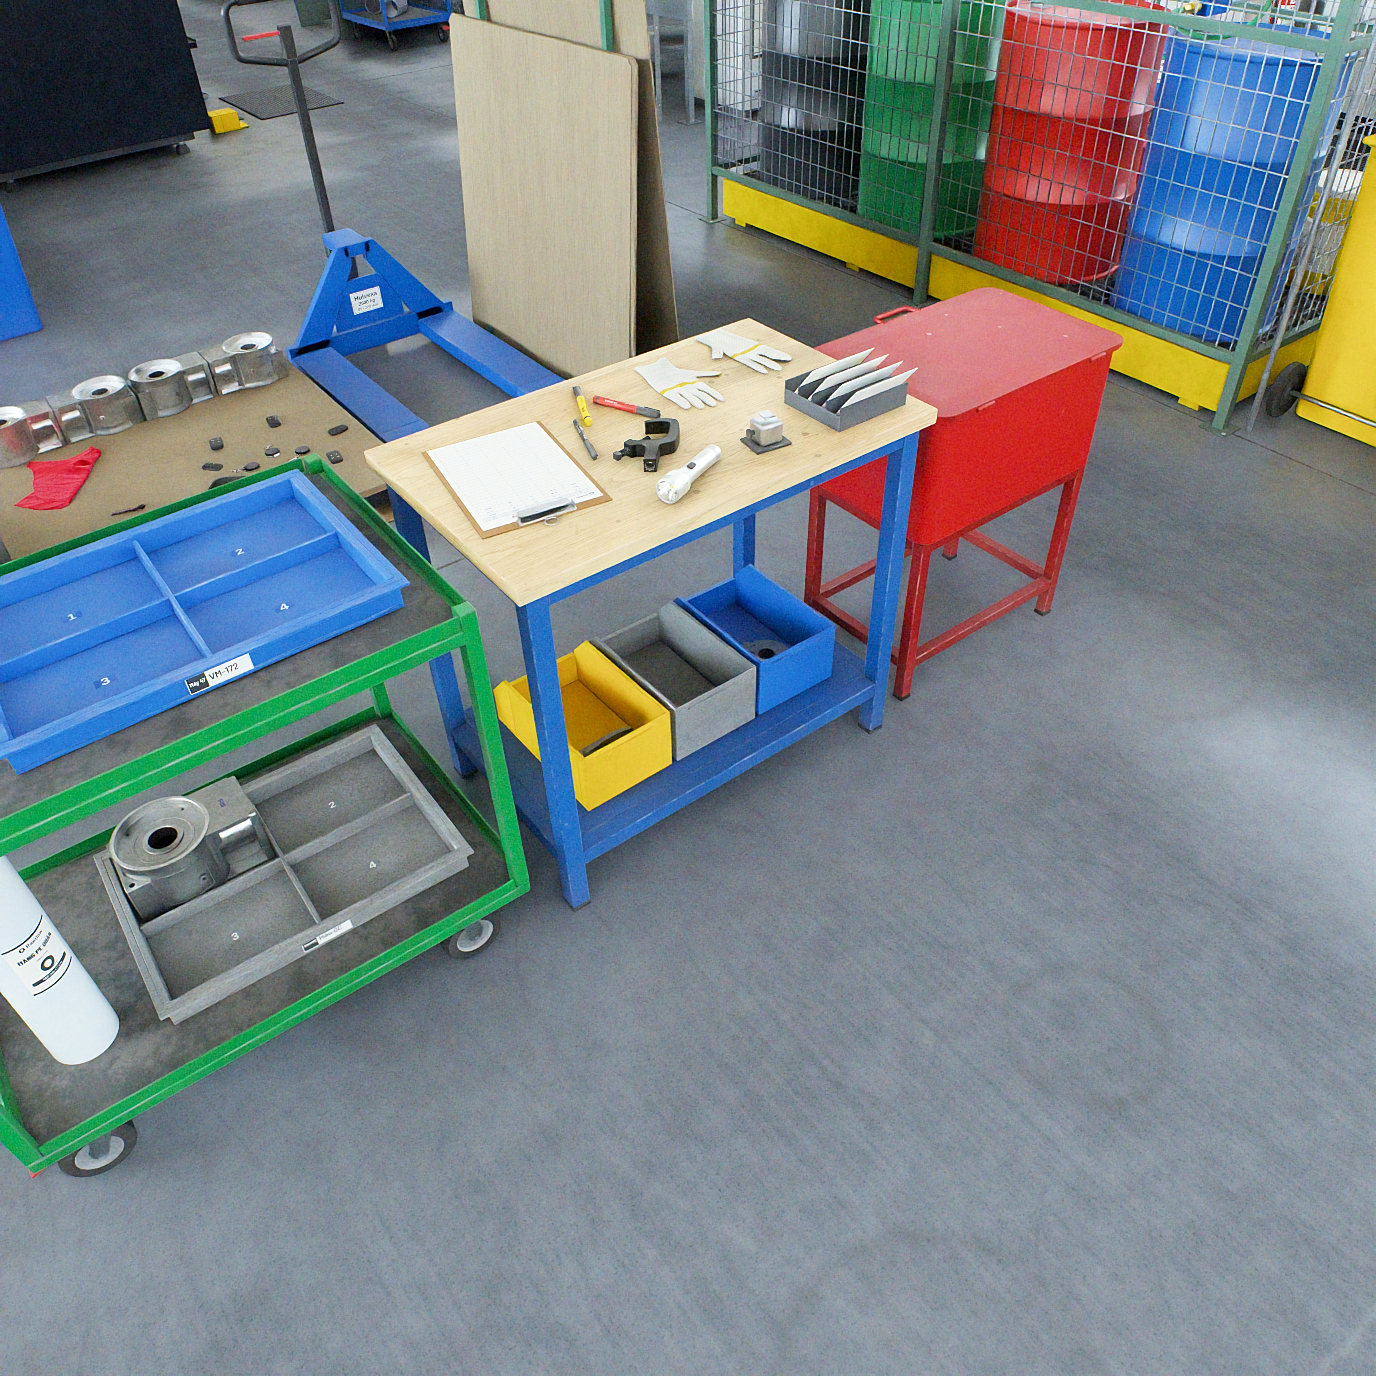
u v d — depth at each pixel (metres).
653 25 6.266
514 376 3.790
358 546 1.633
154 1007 1.784
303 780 2.150
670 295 3.472
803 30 4.250
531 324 3.924
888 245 4.432
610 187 3.234
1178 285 3.452
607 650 2.285
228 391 3.657
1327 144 3.259
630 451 1.862
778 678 2.302
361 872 1.976
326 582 1.634
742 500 1.783
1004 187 3.896
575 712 2.354
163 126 6.301
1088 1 3.266
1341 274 3.257
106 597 1.624
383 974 1.855
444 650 1.555
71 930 1.906
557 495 1.779
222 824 1.902
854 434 1.912
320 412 3.525
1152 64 3.557
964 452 2.186
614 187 3.217
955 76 3.991
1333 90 2.852
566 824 1.987
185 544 1.727
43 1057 1.716
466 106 3.736
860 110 4.582
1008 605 2.671
